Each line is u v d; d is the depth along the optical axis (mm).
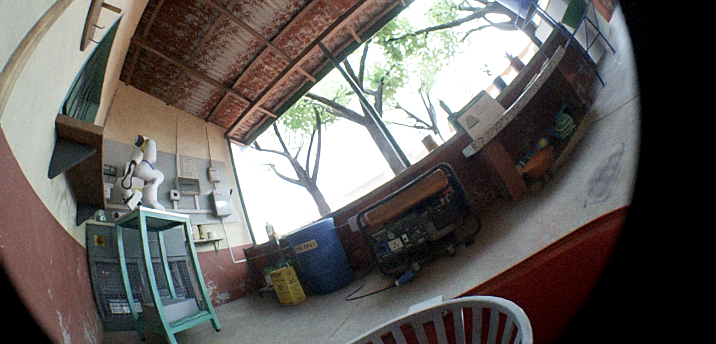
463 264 487
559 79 493
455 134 1149
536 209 358
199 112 2791
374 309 547
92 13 290
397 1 2216
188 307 655
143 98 2132
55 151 271
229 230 2059
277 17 2116
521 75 853
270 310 951
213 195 2095
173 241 1206
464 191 699
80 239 497
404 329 135
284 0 1988
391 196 919
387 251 852
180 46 1985
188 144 2388
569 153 335
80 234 519
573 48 453
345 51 2644
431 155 1229
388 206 948
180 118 2523
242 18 1999
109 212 1076
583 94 316
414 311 136
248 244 2112
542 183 424
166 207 1620
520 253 263
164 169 1868
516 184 606
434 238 771
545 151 554
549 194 335
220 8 1722
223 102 2749
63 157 294
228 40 2145
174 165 2012
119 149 1503
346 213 1520
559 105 567
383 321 424
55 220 228
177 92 2422
